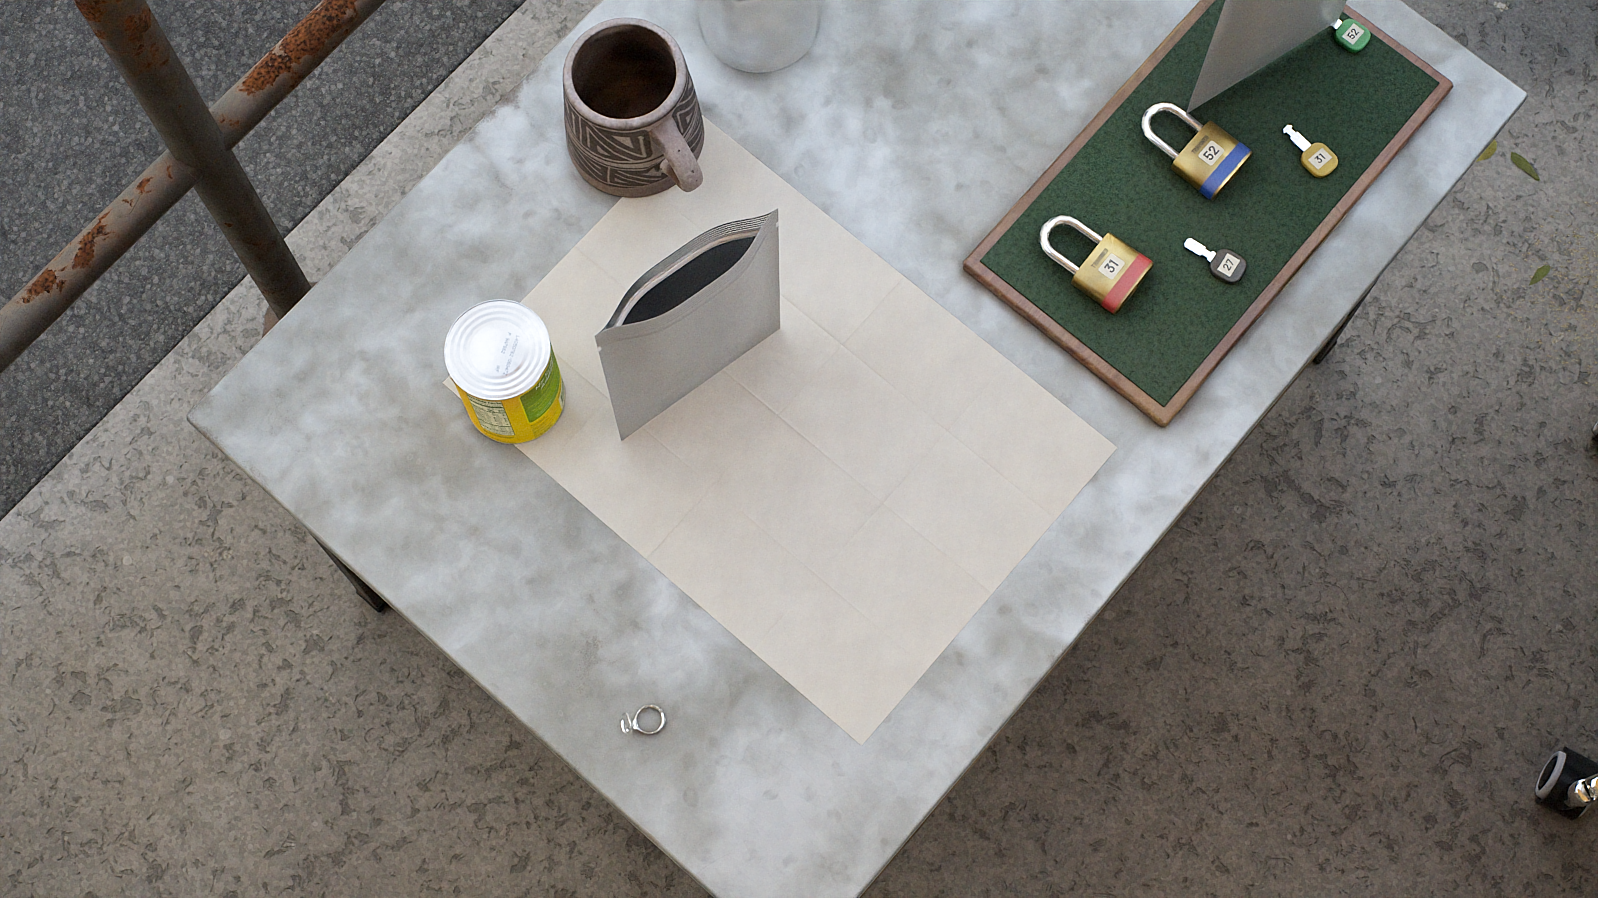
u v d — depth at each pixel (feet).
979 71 5.409
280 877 6.604
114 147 7.387
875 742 4.881
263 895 6.587
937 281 5.232
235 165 5.954
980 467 5.083
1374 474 6.996
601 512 5.052
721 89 5.396
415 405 5.137
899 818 4.828
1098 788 6.681
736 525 5.041
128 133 7.403
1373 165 5.283
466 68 7.468
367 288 5.232
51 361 7.142
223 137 5.822
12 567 6.914
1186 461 5.087
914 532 5.034
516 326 4.844
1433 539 6.927
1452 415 7.059
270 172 7.354
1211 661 6.805
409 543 5.031
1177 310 5.159
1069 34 5.442
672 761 4.870
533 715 4.903
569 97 5.006
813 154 5.339
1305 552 6.915
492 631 4.965
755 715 4.902
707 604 4.982
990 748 6.722
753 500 5.060
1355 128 5.309
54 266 5.686
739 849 4.807
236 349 7.145
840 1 5.473
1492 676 6.786
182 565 6.914
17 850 6.630
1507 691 6.771
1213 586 6.881
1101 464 5.084
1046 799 6.671
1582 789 6.356
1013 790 6.681
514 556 5.020
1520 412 7.061
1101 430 5.112
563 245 5.265
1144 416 5.122
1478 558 6.907
